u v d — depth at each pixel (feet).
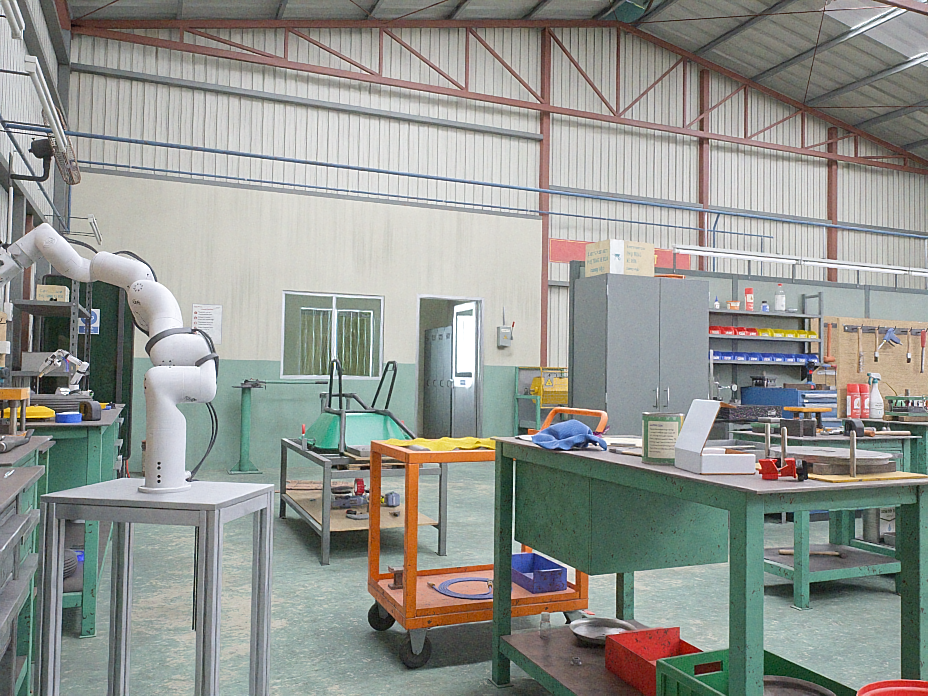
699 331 18.336
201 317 27.171
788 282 21.412
